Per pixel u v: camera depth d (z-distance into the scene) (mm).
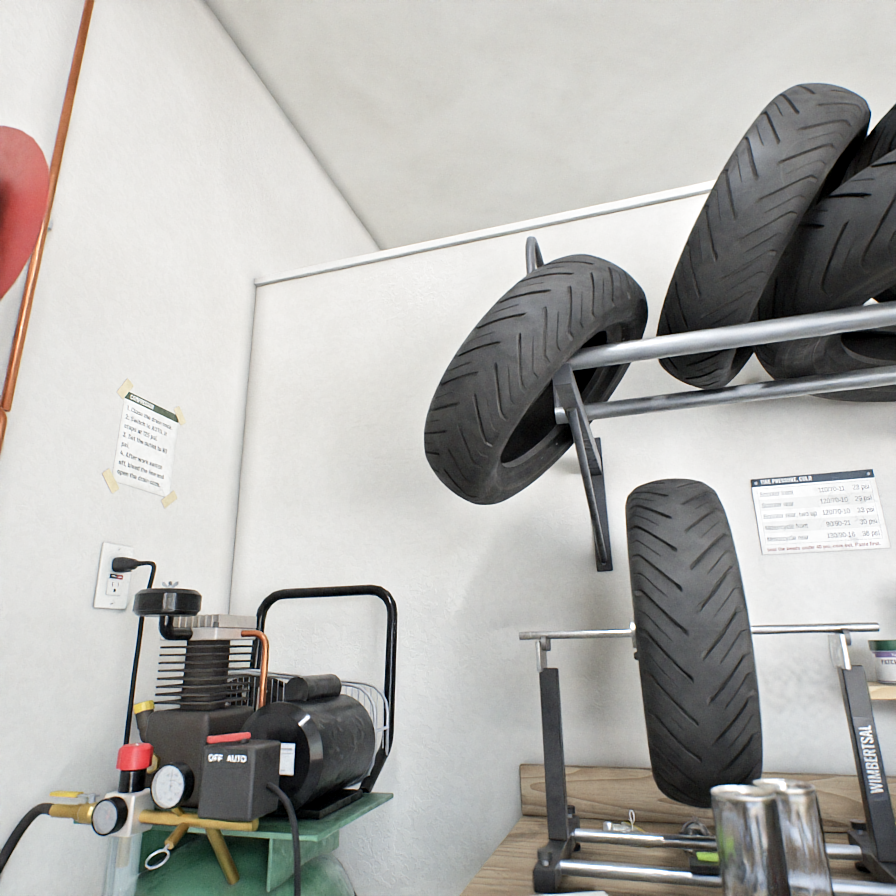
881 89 1899
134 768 855
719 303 785
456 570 1300
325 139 2044
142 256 1295
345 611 1348
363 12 1640
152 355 1292
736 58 1789
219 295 1529
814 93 763
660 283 1342
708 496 778
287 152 1935
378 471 1419
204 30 1587
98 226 1192
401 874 1168
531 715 1178
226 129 1634
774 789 601
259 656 1290
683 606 677
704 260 775
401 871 1170
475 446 822
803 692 1059
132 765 856
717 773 681
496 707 1200
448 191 2288
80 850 1018
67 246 1120
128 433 1207
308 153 2072
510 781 1157
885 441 1128
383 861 1184
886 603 1059
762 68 1822
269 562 1438
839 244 706
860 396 1038
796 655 1077
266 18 1650
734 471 1191
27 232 669
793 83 1872
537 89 1876
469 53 1758
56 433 1058
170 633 1001
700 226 774
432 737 1221
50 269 1081
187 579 1319
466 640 1253
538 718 1173
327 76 1820
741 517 1164
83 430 1110
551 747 856
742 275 758
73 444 1088
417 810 1191
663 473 1229
